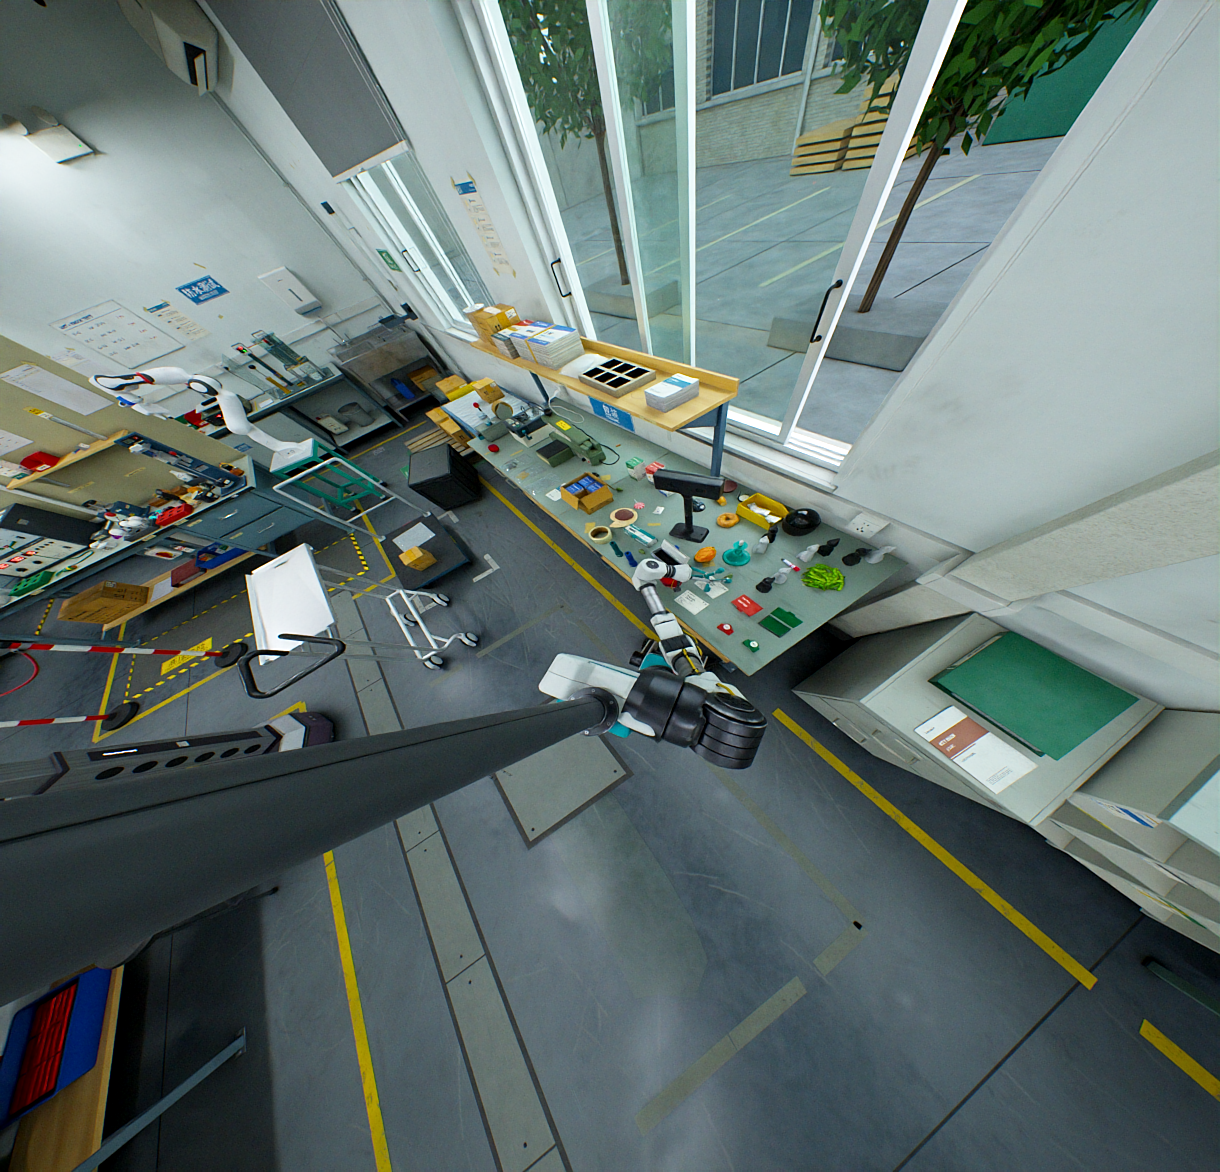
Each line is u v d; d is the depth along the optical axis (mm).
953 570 812
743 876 1231
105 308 2611
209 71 1769
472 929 1309
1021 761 764
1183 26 290
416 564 2171
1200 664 652
